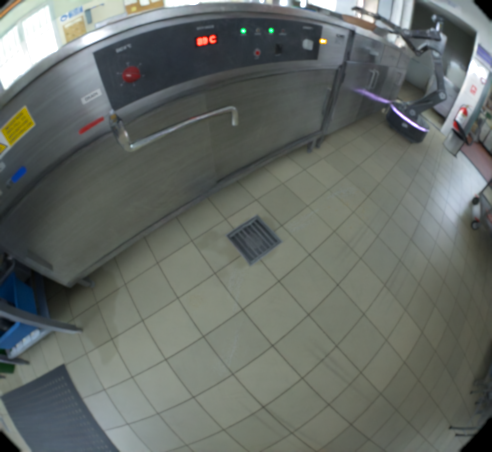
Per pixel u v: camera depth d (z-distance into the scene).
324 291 0.809
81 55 0.219
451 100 1.771
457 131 1.388
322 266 0.872
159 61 0.352
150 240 0.949
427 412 0.325
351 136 1.432
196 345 0.697
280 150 1.009
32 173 0.301
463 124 1.367
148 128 0.479
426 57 2.553
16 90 0.142
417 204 1.065
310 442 0.422
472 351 0.422
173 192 0.725
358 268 0.857
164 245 0.935
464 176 1.312
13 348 0.362
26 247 0.384
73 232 0.514
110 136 0.418
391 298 0.759
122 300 0.782
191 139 0.605
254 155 0.915
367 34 0.581
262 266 0.880
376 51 0.726
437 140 1.651
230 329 0.736
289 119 0.870
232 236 0.988
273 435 0.466
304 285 0.828
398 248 0.900
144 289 0.817
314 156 1.269
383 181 1.166
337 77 0.796
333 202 1.065
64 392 0.452
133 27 0.235
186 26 0.312
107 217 0.586
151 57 0.332
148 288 0.820
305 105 0.858
